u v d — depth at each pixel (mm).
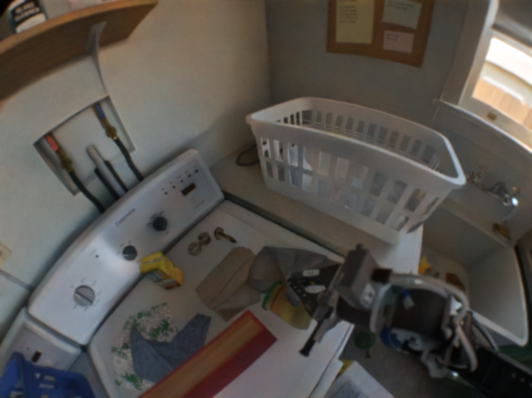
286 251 412
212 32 385
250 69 622
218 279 374
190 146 618
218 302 333
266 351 300
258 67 646
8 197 140
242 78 622
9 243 161
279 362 286
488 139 354
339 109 563
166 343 282
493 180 430
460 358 107
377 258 435
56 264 241
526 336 218
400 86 467
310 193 509
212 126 653
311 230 502
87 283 293
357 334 1064
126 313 337
